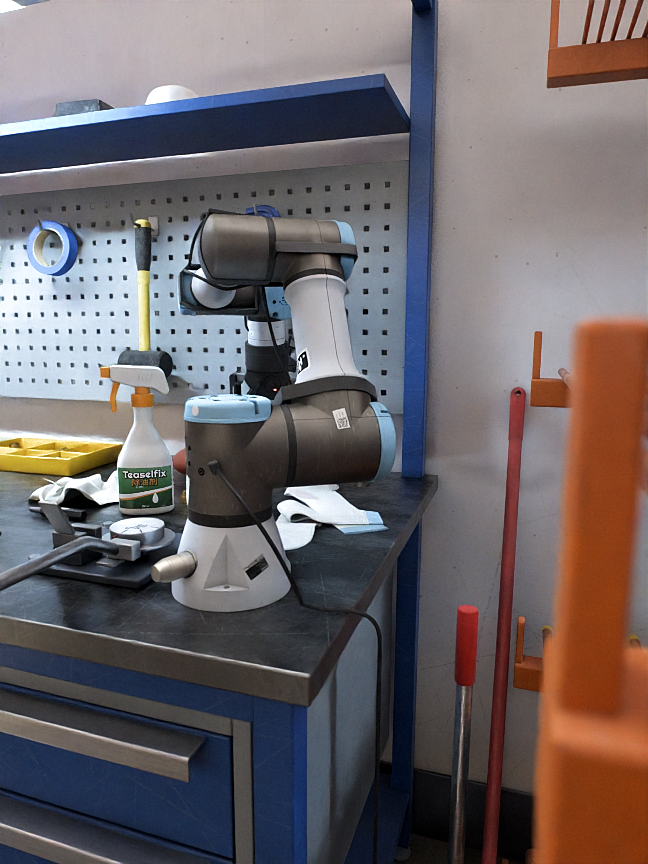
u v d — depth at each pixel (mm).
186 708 584
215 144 1175
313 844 772
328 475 646
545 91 1059
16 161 1290
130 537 704
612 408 101
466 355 1167
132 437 914
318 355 678
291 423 628
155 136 1127
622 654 106
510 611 1054
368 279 1151
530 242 1103
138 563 707
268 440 614
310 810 752
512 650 1223
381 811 1198
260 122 1051
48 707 624
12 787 677
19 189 1433
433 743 1307
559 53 826
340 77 1165
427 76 1055
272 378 1072
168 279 1283
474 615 744
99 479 1031
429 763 1317
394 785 1256
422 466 1162
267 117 1026
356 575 701
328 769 820
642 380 99
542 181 1082
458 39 1090
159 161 1309
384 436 652
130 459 910
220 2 1216
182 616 597
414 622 1190
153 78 1286
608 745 102
